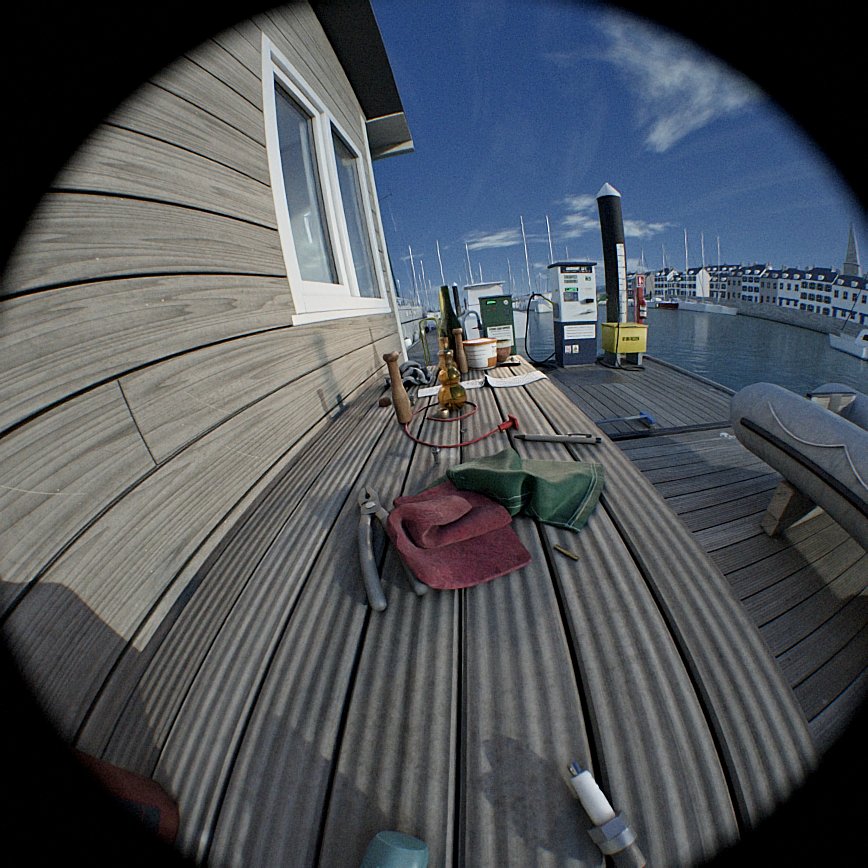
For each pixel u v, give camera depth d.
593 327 3.686
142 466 0.223
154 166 0.141
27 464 0.082
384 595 0.223
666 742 0.084
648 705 0.108
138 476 0.216
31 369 0.081
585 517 0.262
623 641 0.151
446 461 0.409
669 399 2.542
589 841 0.050
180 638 0.174
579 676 0.145
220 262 0.331
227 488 0.366
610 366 3.919
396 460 0.435
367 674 0.161
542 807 0.074
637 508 0.260
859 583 0.414
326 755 0.108
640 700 0.113
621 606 0.175
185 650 0.164
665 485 1.442
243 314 0.408
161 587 0.218
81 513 0.137
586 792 0.070
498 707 0.133
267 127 0.329
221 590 0.233
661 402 2.499
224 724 0.114
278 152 0.420
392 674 0.161
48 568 0.090
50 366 0.102
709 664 0.113
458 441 0.461
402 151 1.381
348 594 0.227
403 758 0.109
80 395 0.148
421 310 14.523
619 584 0.192
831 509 0.509
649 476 1.547
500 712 0.130
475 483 0.308
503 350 0.926
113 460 0.183
